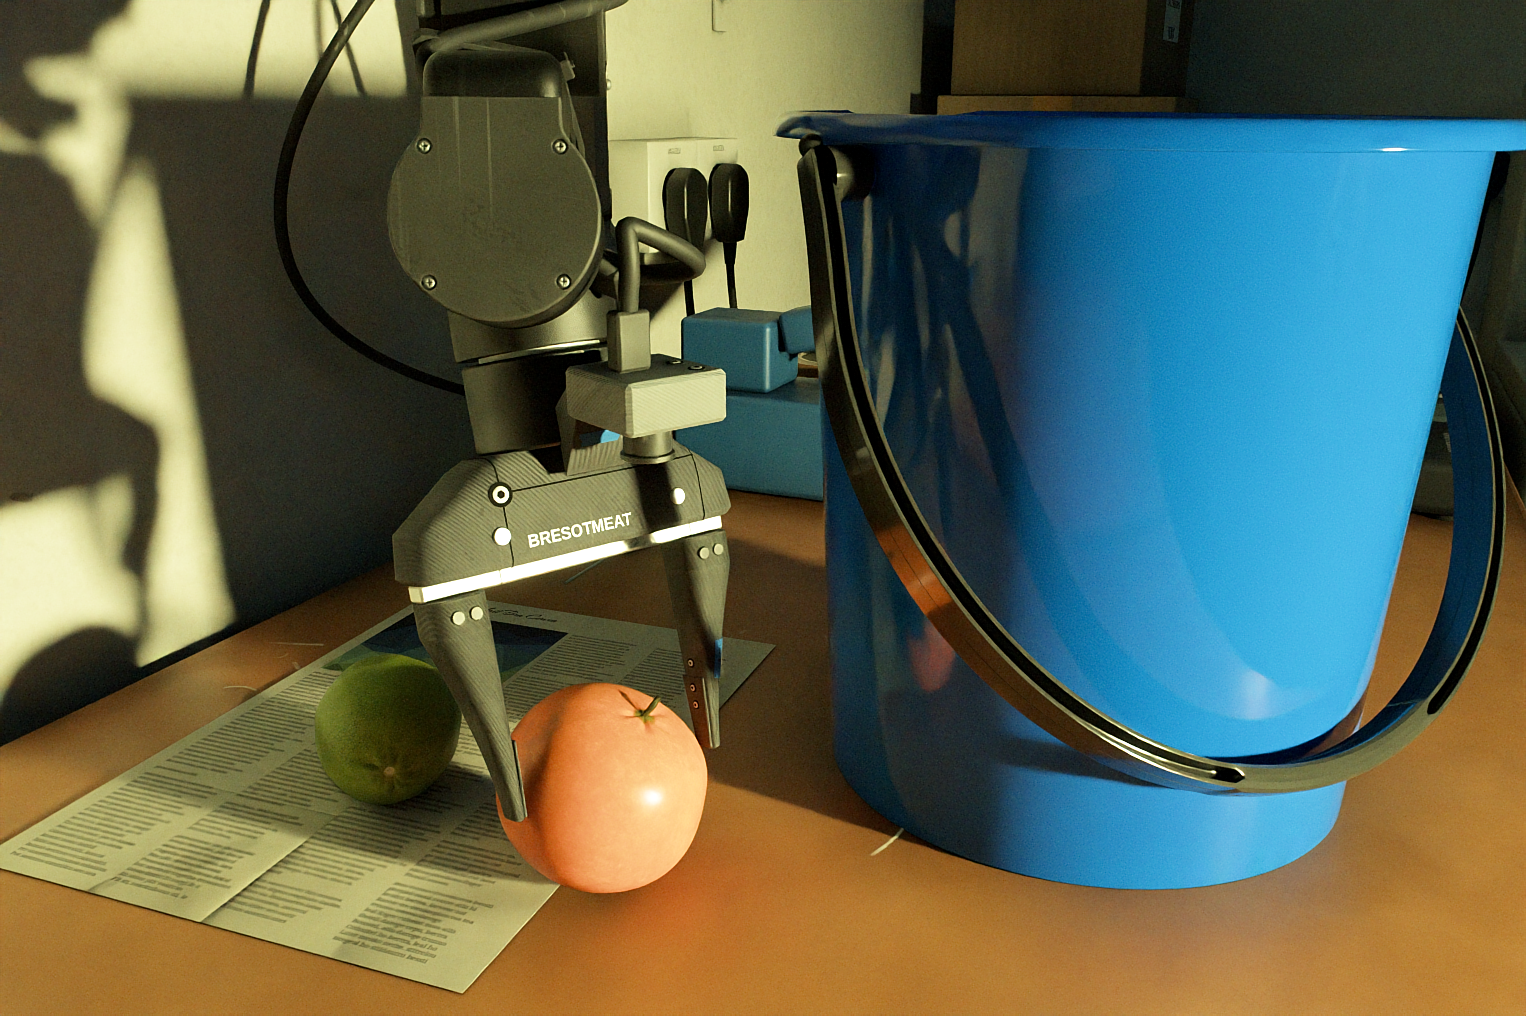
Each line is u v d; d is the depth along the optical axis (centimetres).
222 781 53.8
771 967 42.6
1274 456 41.3
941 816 49.0
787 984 41.8
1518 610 73.4
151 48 61.2
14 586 58.2
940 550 39.9
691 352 92.3
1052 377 41.2
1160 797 45.6
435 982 41.6
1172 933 44.6
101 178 59.6
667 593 74.9
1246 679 44.2
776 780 54.4
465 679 41.4
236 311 68.1
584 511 43.2
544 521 42.3
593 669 64.6
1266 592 43.1
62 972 42.1
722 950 43.5
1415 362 42.6
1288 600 43.5
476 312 35.8
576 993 41.3
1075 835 46.5
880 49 156.0
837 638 52.9
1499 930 44.9
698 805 45.7
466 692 41.6
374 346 78.5
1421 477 87.6
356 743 49.0
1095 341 40.3
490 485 41.2
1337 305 39.9
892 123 40.5
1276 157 37.8
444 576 40.4
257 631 69.1
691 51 111.4
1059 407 41.4
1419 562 81.0
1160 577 42.6
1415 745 57.8
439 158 35.3
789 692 62.5
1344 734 48.4
